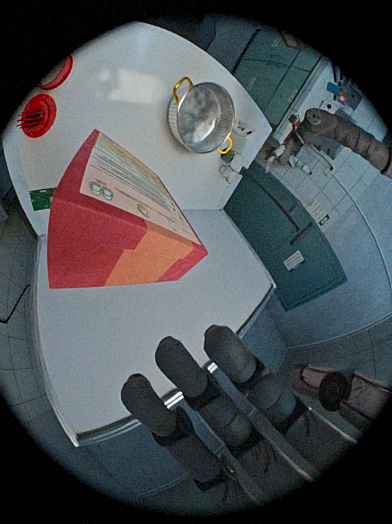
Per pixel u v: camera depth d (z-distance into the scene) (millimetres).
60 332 186
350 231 519
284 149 257
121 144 254
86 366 187
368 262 392
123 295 341
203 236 658
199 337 379
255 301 581
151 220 152
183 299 428
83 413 106
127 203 123
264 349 1201
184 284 461
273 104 346
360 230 426
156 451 344
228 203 1648
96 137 140
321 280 870
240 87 199
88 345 219
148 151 328
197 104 240
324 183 605
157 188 290
